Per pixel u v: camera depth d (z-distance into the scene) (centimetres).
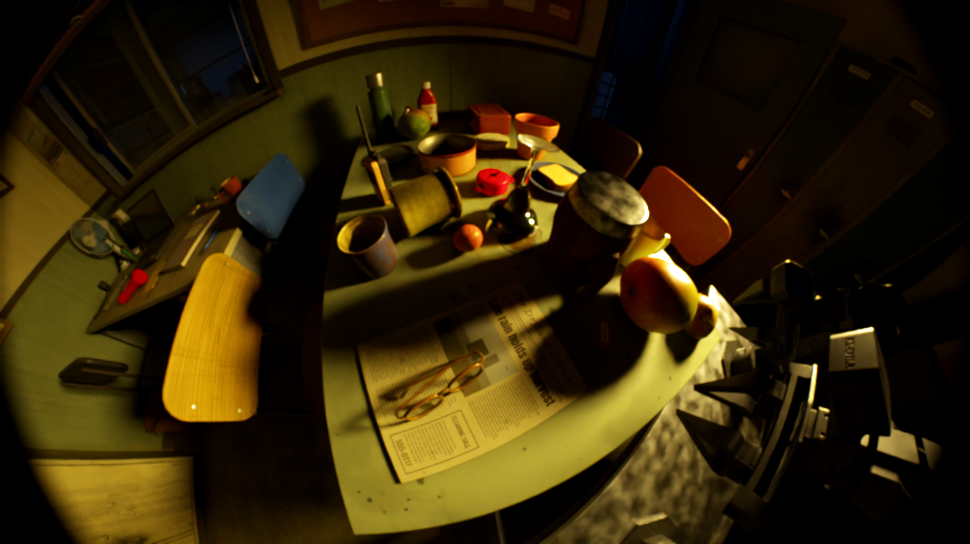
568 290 34.4
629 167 74.2
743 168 68.6
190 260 31.4
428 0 41.7
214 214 42.8
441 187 34.5
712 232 44.9
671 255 140.2
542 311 32.0
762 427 19.5
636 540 13.1
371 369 24.6
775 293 10.0
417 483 16.4
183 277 27.5
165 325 35.2
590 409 22.7
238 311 29.3
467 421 21.7
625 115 528.3
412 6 42.1
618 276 36.6
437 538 40.1
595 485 25.0
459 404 23.0
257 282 37.8
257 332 33.0
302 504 37.1
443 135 57.5
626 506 18.9
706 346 26.7
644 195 66.8
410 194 32.8
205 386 15.0
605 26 58.9
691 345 27.2
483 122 69.3
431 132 75.3
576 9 51.6
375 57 54.4
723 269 87.7
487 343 28.3
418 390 23.7
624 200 22.8
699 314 26.4
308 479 46.1
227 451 37.9
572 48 69.5
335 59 48.0
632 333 29.5
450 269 36.0
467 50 63.6
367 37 46.7
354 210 44.8
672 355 26.5
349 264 35.5
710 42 48.7
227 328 24.9
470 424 21.5
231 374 21.6
